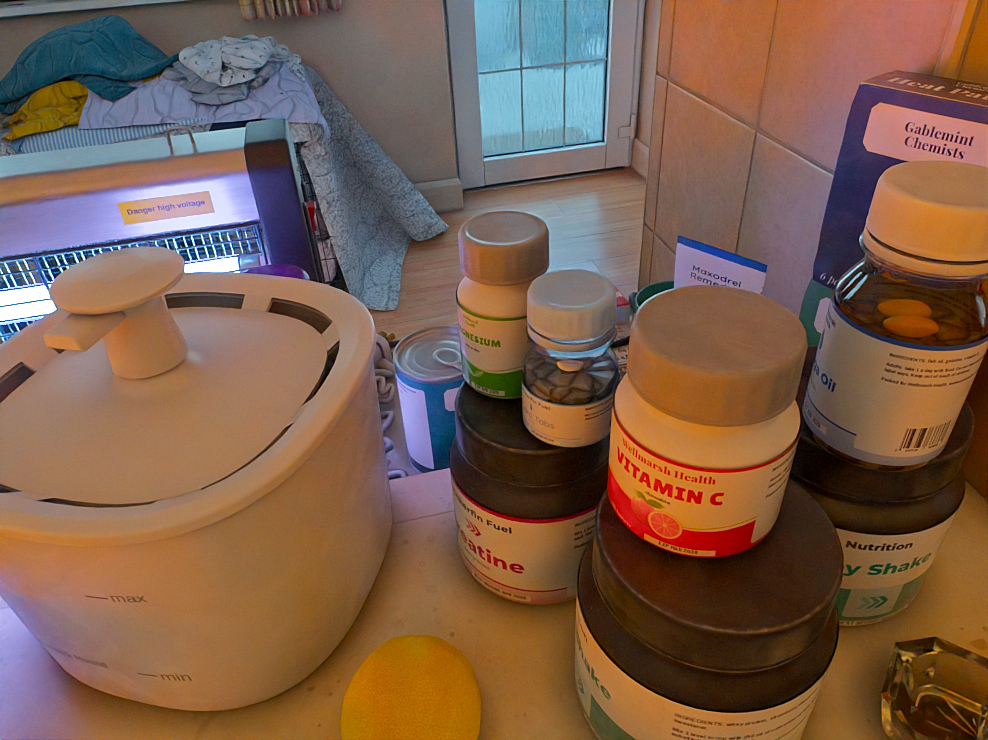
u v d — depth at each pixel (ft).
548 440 1.084
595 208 9.824
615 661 0.928
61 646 1.087
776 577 0.873
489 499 1.165
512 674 1.186
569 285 1.011
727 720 0.880
